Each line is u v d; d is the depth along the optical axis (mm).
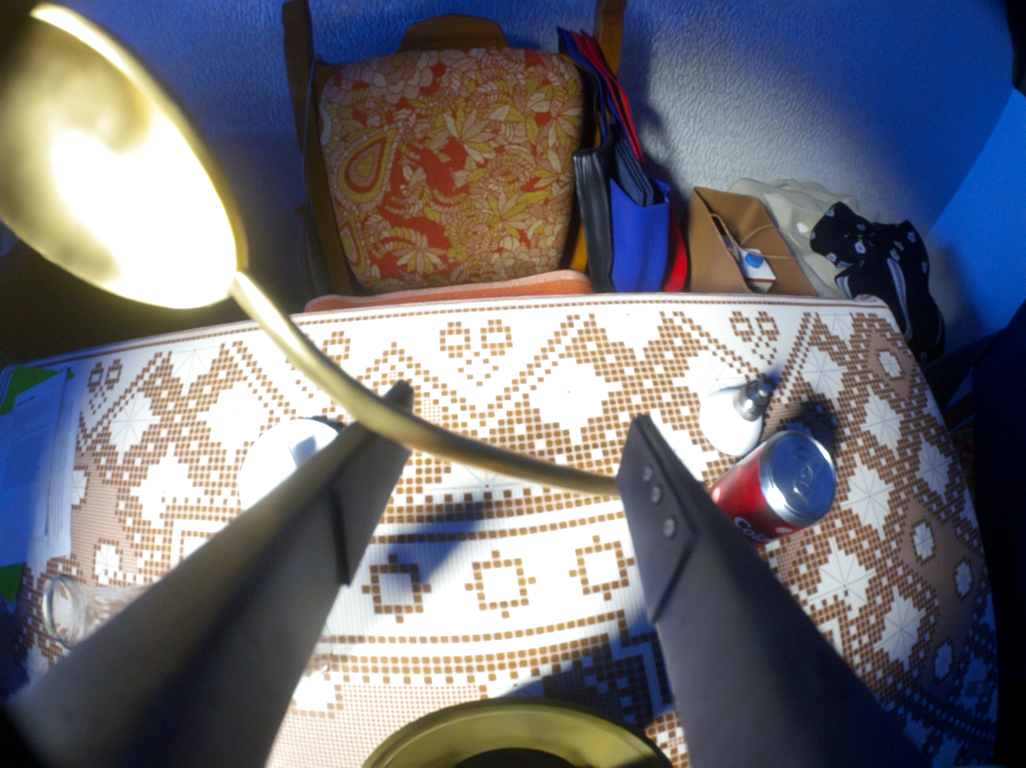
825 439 354
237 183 678
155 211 51
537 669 248
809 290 585
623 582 283
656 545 66
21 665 131
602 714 132
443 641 253
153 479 280
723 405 336
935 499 324
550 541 295
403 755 120
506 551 289
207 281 55
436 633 255
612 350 386
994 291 738
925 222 937
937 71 480
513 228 653
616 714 232
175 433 305
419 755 123
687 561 55
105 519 251
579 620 268
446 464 320
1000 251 682
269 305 53
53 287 436
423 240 642
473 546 289
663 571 60
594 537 299
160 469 285
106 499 260
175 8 328
